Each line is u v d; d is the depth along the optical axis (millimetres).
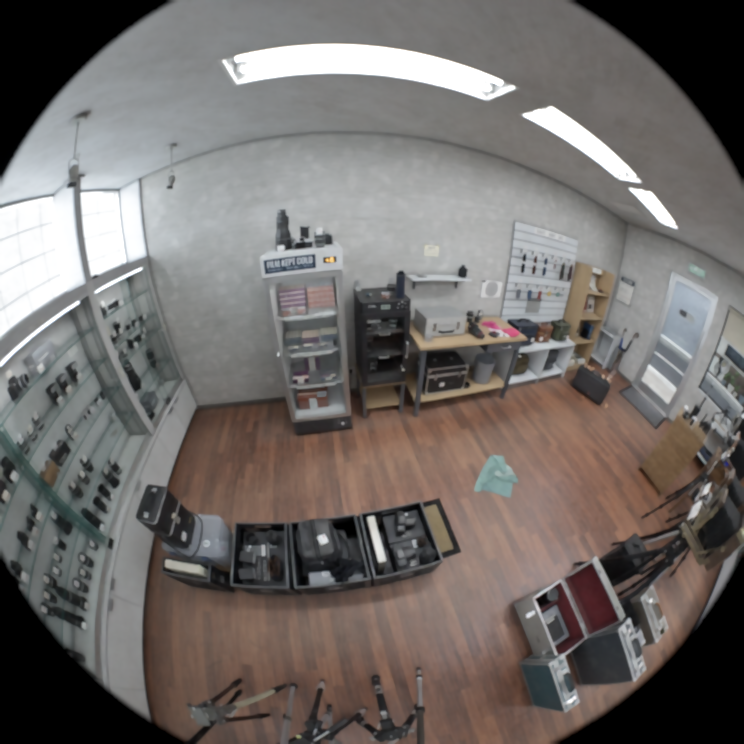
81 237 703
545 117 715
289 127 1225
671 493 1123
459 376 2484
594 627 480
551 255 2383
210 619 833
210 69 339
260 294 2080
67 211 525
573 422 2305
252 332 2249
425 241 2123
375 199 1843
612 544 1048
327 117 1138
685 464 931
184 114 593
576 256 2457
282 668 664
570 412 2446
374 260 2141
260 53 364
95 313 977
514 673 527
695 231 723
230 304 2054
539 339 2680
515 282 2492
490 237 2189
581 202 2031
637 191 1027
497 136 1214
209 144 1130
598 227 2248
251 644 765
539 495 1654
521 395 2764
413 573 1166
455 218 2038
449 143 1616
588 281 2370
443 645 824
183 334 2067
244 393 2581
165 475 1616
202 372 2331
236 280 1956
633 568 612
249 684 503
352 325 2438
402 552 1149
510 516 1550
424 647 829
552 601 812
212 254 1773
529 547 1299
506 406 2617
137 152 711
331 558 1090
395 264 2196
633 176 805
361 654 806
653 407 2272
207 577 908
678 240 1327
